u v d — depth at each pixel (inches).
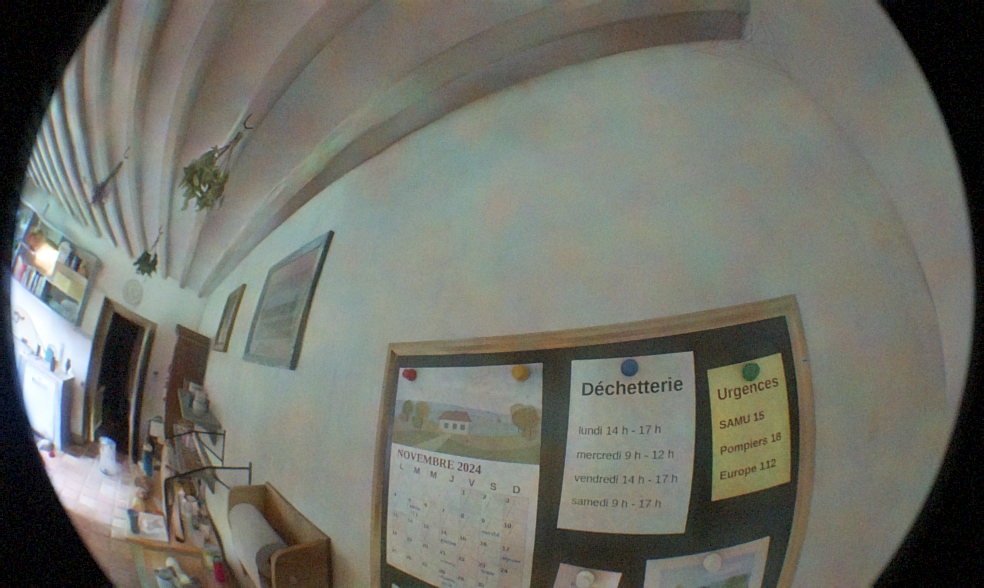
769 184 11.38
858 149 7.13
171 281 96.02
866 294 6.22
